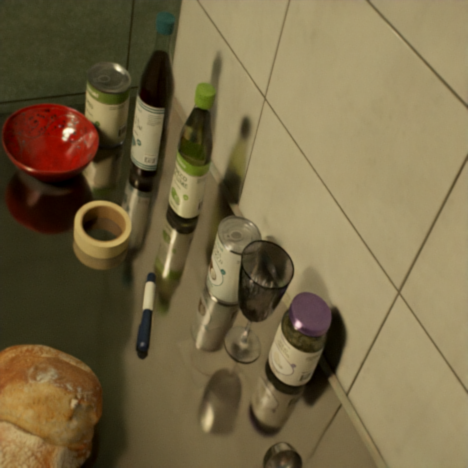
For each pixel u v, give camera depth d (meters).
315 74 0.981
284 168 1.099
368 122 0.893
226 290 1.086
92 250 1.094
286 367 0.999
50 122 1.234
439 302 0.828
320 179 1.016
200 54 1.306
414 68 0.802
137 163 1.234
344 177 0.959
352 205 0.953
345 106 0.931
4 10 1.168
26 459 0.778
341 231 0.987
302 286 1.109
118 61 1.356
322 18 0.945
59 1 1.209
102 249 1.092
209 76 1.287
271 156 1.129
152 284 1.072
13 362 0.837
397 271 0.889
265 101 1.120
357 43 0.887
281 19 1.037
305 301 0.979
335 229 0.999
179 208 1.181
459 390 0.822
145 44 1.363
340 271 1.005
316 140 1.006
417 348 0.879
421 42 0.785
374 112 0.879
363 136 0.907
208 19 1.253
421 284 0.852
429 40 0.773
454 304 0.806
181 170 1.137
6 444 0.777
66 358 0.878
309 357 0.977
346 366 1.032
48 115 1.231
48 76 1.296
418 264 0.851
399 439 0.943
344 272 0.997
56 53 1.273
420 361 0.877
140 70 1.398
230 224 1.073
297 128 1.046
